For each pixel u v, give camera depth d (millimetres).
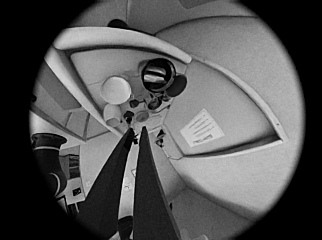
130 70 134
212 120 270
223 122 219
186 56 150
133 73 148
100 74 85
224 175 227
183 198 612
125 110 256
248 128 121
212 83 207
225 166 227
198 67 224
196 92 300
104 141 995
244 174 116
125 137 57
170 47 106
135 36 53
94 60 51
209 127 295
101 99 137
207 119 295
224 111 204
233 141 184
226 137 215
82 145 636
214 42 104
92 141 832
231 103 167
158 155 1305
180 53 133
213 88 213
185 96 378
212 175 322
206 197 418
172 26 162
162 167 1149
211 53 143
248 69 70
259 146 70
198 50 177
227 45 79
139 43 71
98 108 147
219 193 243
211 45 121
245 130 133
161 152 1372
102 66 74
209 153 325
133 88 195
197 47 170
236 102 148
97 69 70
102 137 1018
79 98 65
